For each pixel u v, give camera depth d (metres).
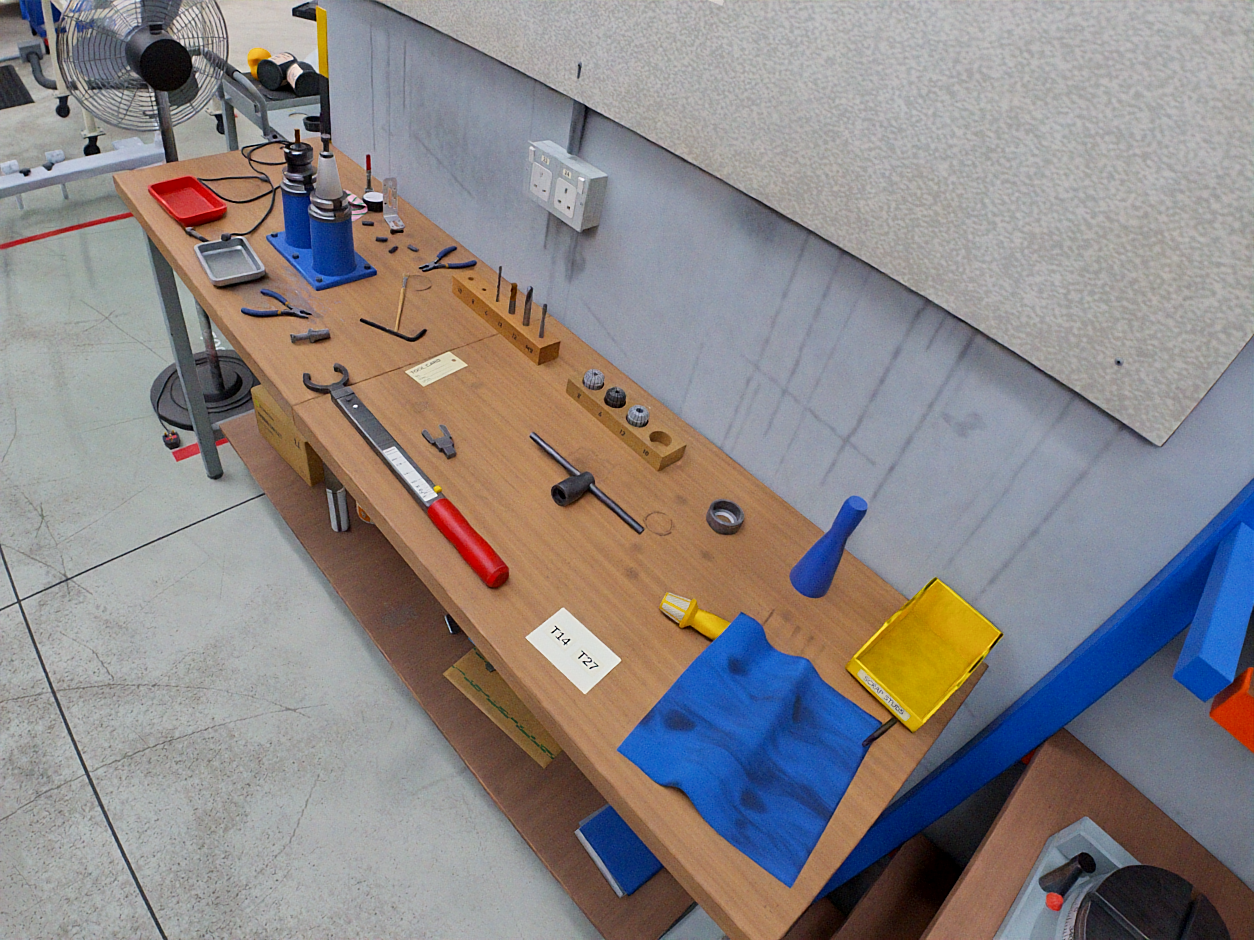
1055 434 0.740
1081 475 0.735
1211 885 0.720
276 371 1.061
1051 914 0.635
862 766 0.775
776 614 0.905
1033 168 0.634
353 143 1.601
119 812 1.361
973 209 0.691
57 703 1.486
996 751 0.889
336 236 1.197
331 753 1.546
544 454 1.036
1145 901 0.598
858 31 0.699
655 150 0.987
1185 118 0.526
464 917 1.364
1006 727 0.864
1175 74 0.518
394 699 1.663
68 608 1.652
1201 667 0.461
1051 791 0.786
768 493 1.063
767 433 1.041
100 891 1.249
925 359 0.820
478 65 1.184
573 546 0.924
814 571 0.910
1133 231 0.592
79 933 1.187
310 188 1.223
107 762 1.425
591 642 0.826
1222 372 0.579
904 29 0.666
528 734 1.468
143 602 1.708
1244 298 0.545
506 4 1.044
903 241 0.758
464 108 1.257
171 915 1.253
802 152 0.803
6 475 1.885
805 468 1.014
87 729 1.463
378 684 1.682
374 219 1.436
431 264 1.335
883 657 0.881
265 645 1.696
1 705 1.450
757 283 0.951
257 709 1.582
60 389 2.155
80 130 3.473
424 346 1.167
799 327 0.930
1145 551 0.711
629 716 0.771
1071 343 0.671
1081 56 0.565
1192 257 0.564
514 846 1.480
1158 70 0.526
